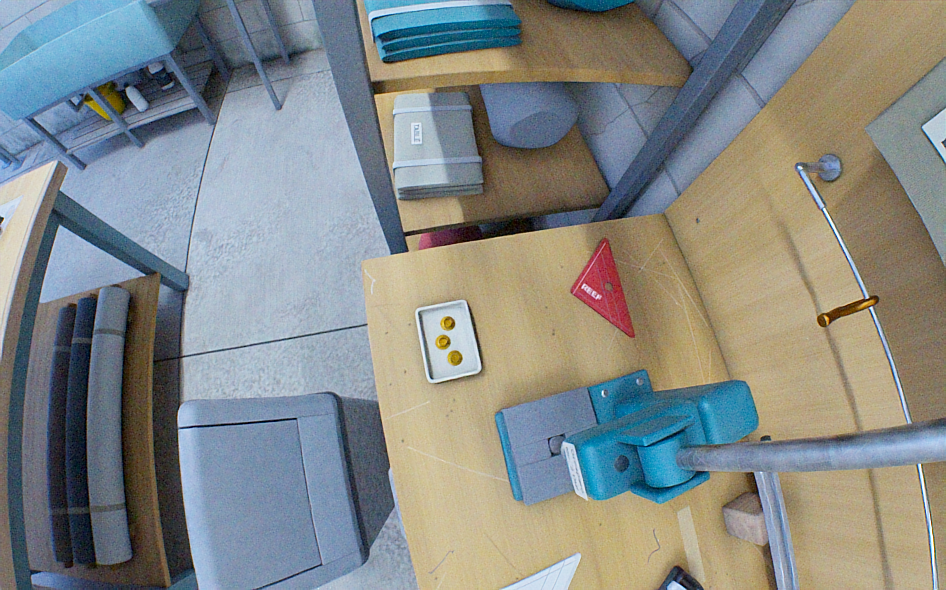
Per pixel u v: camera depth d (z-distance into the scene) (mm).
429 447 408
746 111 386
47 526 599
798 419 353
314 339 1257
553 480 380
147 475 786
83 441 714
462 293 492
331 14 231
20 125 1266
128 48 994
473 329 473
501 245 528
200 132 1595
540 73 387
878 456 87
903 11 149
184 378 1116
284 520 428
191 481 350
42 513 611
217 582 306
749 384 441
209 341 1190
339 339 1270
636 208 704
